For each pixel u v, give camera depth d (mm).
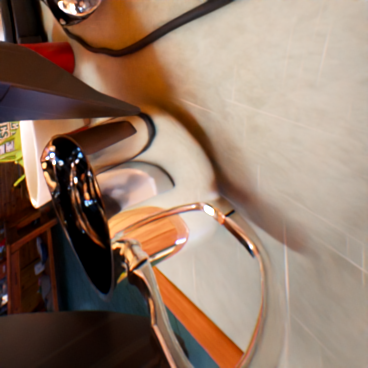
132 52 160
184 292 152
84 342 77
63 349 76
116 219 84
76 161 142
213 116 112
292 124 87
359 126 75
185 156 103
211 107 112
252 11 92
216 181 106
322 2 77
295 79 84
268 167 96
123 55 168
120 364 69
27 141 291
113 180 90
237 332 125
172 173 98
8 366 74
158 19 136
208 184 102
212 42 107
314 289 94
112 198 86
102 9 197
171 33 128
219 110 109
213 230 104
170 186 96
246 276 114
